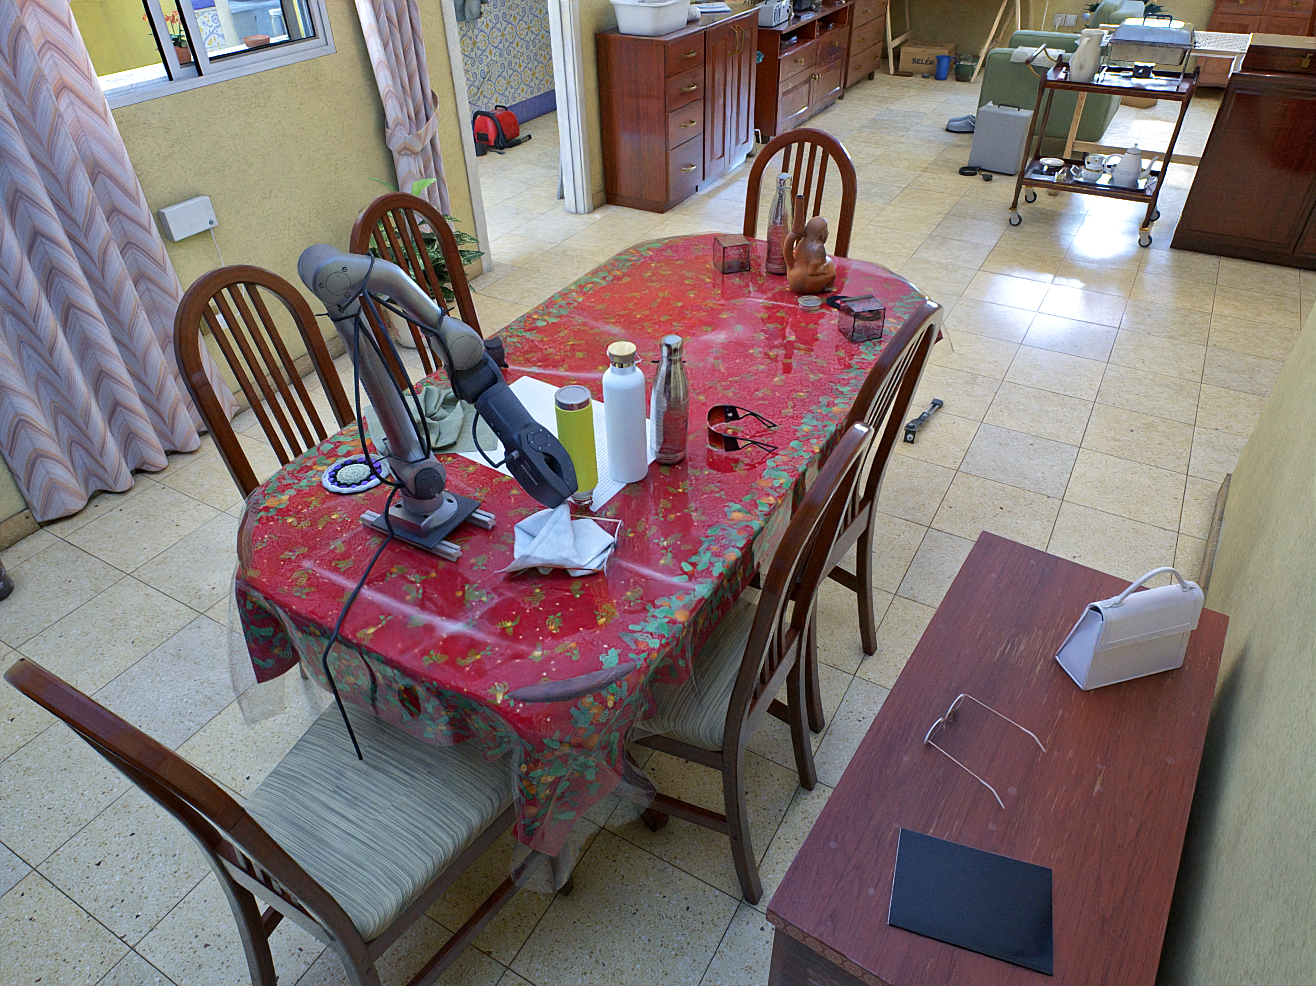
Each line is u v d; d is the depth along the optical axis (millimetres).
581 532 1441
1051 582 1688
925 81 7116
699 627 1358
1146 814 1293
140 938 1697
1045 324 3679
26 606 2436
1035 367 3394
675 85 4428
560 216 4799
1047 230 4513
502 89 6026
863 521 1973
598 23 4426
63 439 2679
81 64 2351
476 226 4060
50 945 1689
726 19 4672
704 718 1515
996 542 1784
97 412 2669
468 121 3807
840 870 1233
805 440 1682
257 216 3060
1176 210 4709
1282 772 1109
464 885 1771
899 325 2058
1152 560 2506
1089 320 3702
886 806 1311
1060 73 4206
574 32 4260
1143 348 3500
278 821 1368
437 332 1281
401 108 3324
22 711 2143
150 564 2568
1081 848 1253
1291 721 1152
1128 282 3995
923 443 2995
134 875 1800
